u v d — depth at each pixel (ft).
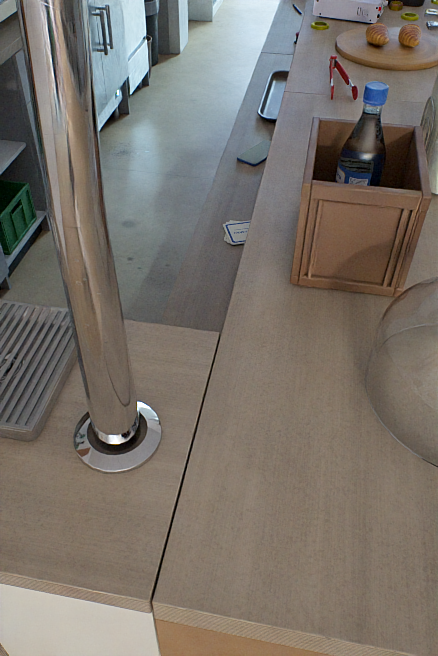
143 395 2.309
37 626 2.130
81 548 1.859
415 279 2.847
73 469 2.065
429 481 2.046
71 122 1.255
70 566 1.818
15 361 2.310
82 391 2.321
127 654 2.163
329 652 1.749
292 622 1.706
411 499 1.995
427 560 1.843
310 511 1.959
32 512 1.946
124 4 11.614
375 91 2.515
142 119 12.778
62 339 2.509
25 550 1.853
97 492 2.002
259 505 1.973
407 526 1.924
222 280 4.472
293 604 1.743
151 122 12.678
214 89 13.983
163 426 2.203
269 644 1.797
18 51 7.854
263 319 2.631
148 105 13.298
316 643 1.719
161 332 2.565
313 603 1.745
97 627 2.012
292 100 4.339
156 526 1.915
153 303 8.452
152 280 8.826
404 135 2.814
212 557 1.842
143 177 11.005
